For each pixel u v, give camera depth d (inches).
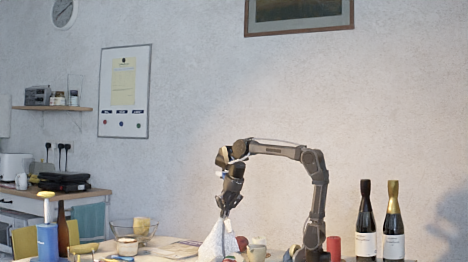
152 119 111.25
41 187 99.50
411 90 93.76
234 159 69.33
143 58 113.64
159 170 108.93
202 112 107.19
